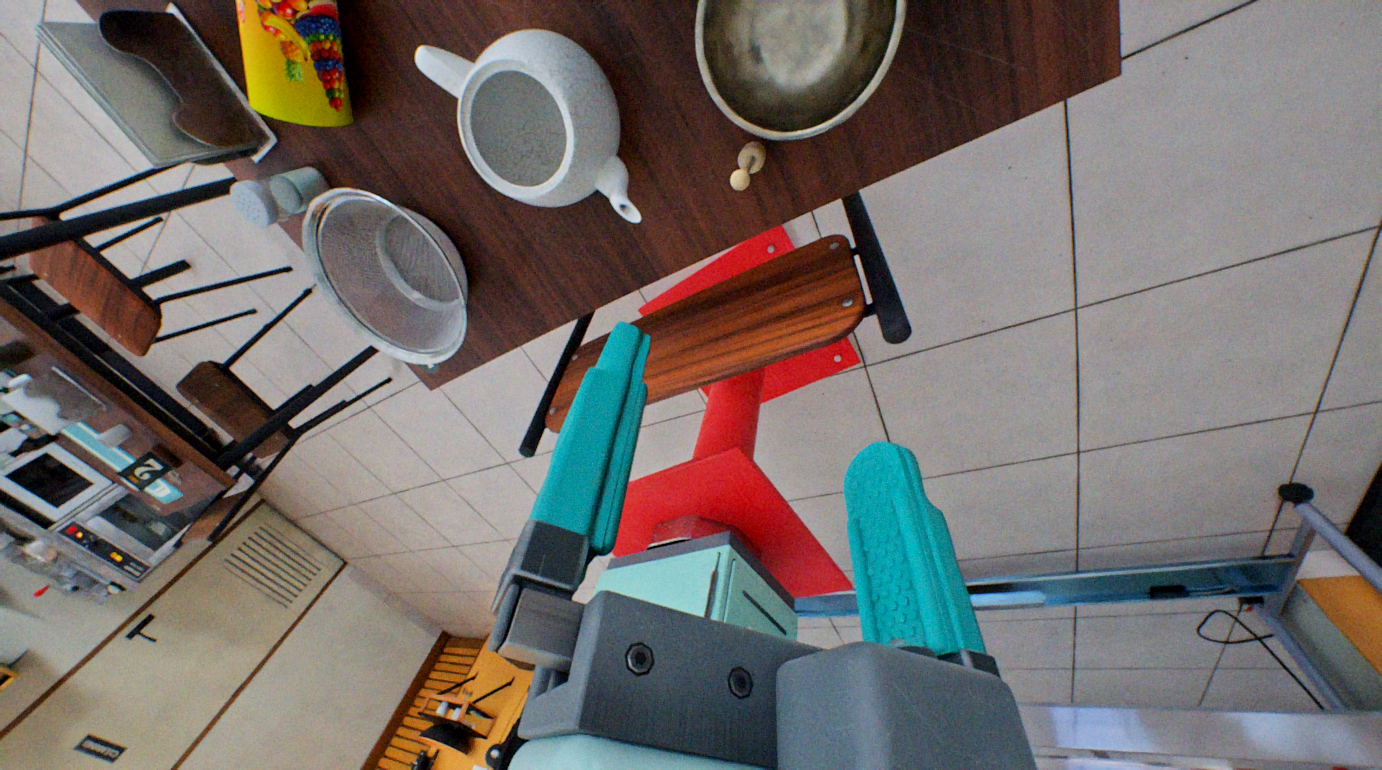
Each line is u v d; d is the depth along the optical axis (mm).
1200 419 1114
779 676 69
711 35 268
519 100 365
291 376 2036
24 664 2082
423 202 458
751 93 301
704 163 372
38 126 1444
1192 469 1210
